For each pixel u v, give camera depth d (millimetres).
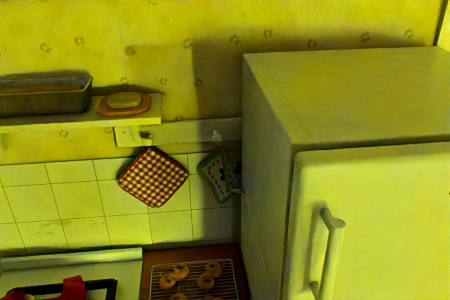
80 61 1078
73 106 999
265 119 805
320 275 674
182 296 1191
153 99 1098
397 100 758
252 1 1047
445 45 1147
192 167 1278
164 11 1036
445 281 721
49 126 970
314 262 656
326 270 586
